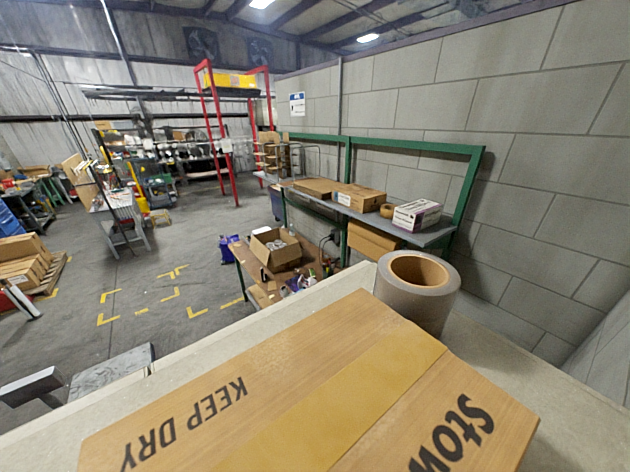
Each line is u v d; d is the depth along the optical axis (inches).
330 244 89.66
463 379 7.95
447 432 6.62
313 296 16.88
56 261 144.80
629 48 25.71
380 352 8.91
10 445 9.45
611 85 27.45
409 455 6.19
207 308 112.52
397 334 9.63
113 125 278.76
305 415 7.06
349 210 53.82
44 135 249.69
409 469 5.94
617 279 31.94
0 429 68.90
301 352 8.99
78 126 262.02
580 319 36.48
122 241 151.54
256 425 6.86
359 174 65.68
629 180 28.55
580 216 33.00
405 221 43.00
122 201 151.50
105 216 140.23
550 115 32.30
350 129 63.15
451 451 6.24
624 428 9.45
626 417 9.79
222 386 7.89
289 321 14.85
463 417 6.94
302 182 69.70
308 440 6.51
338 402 7.37
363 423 6.85
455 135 42.83
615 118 27.96
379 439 6.51
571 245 34.71
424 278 14.42
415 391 7.63
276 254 76.98
